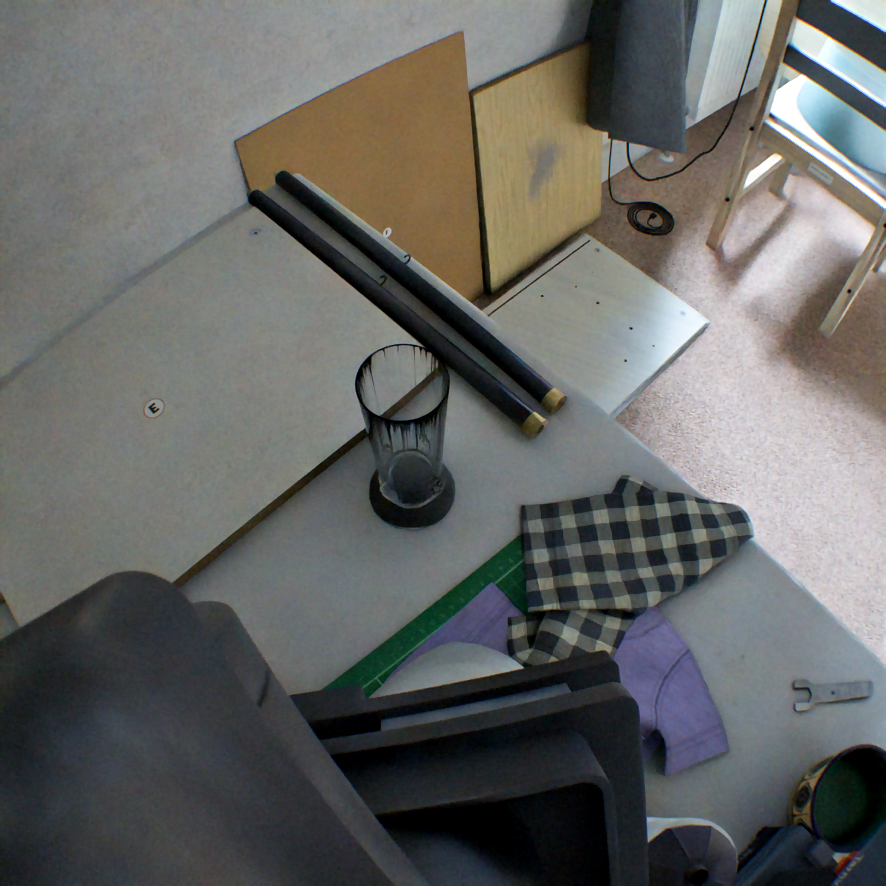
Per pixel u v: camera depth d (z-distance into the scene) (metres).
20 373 0.677
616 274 1.643
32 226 0.786
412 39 1.036
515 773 0.120
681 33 1.178
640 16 1.146
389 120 1.122
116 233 0.906
